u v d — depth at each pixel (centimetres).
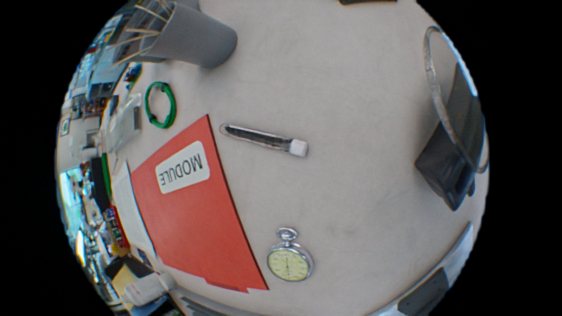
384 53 11.2
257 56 16.4
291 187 16.9
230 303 24.8
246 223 19.8
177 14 9.1
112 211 47.4
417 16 6.9
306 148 15.5
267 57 16.0
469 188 5.0
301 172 16.3
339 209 15.2
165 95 23.7
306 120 15.4
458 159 5.5
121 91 35.6
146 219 32.3
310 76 14.6
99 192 49.5
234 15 16.7
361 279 14.7
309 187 16.1
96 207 53.4
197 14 11.1
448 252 9.1
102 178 52.1
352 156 14.1
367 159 13.6
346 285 15.5
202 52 14.7
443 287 6.6
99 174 50.6
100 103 259.3
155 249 34.6
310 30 13.6
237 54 17.3
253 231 19.5
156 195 27.6
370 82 12.4
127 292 22.3
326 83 14.1
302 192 16.5
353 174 14.3
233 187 19.8
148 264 41.6
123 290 31.4
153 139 26.5
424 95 10.2
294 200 16.9
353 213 14.6
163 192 26.1
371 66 12.1
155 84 22.9
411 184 12.0
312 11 13.0
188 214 23.7
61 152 153.4
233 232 20.3
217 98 19.2
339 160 14.7
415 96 10.7
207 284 26.4
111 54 138.5
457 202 5.6
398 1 7.4
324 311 17.1
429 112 10.3
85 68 115.4
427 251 11.1
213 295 26.6
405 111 11.5
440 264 9.3
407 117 11.5
